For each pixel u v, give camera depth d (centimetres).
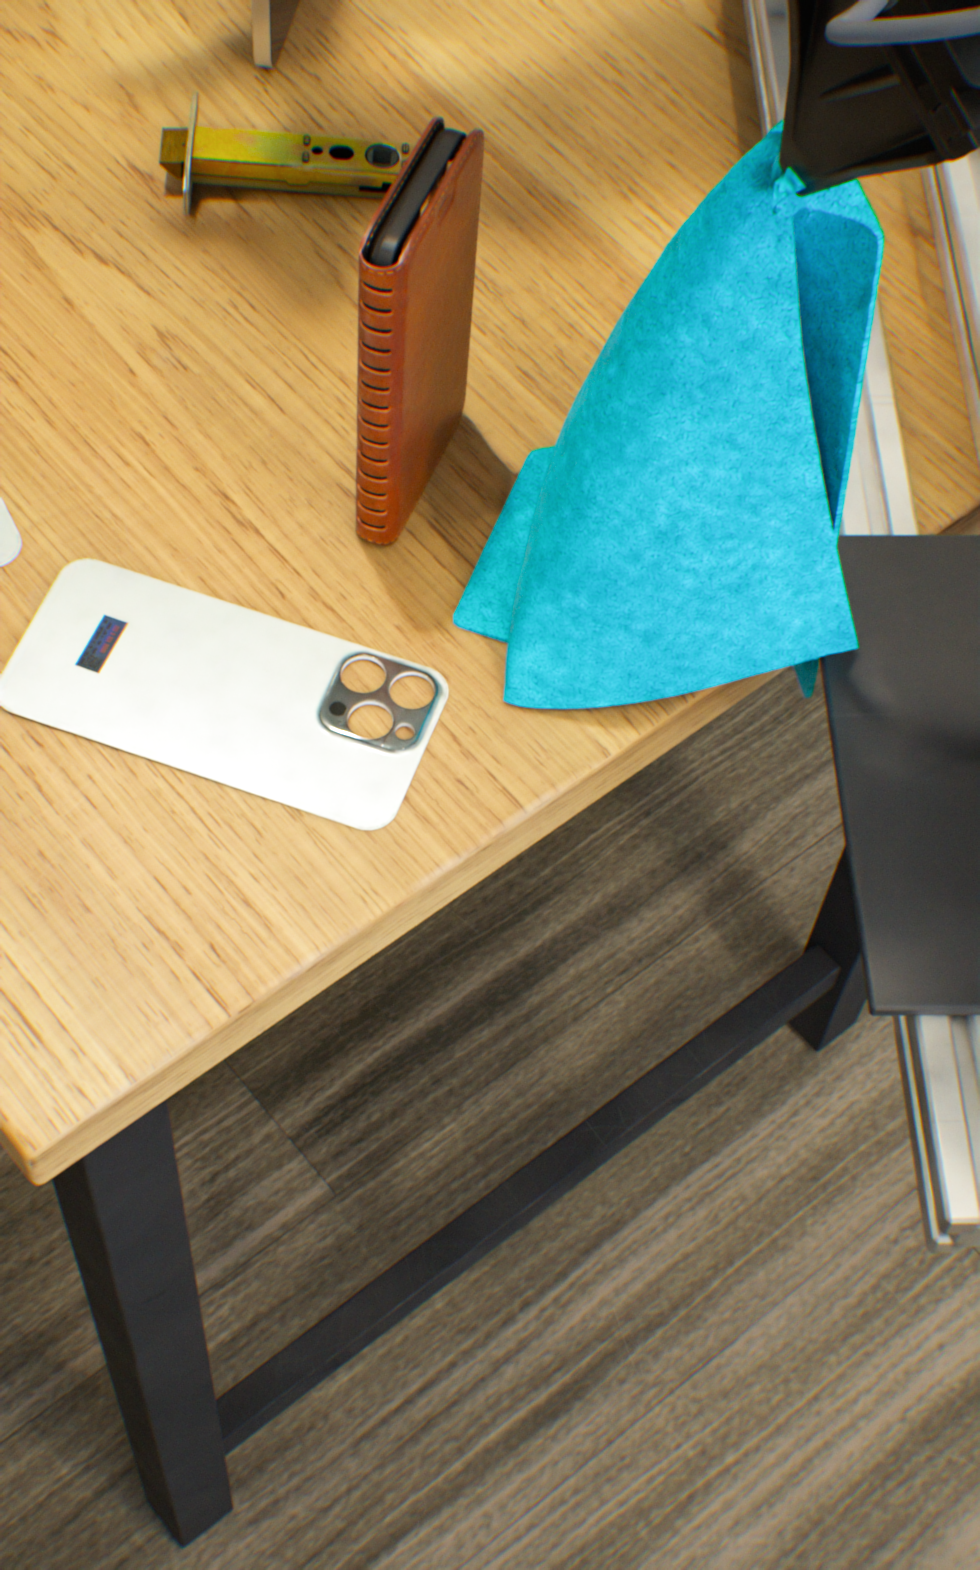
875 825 77.1
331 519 87.6
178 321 92.6
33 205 95.7
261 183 95.8
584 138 99.2
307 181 95.6
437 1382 146.9
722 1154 156.0
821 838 169.6
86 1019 76.2
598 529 77.5
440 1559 141.2
